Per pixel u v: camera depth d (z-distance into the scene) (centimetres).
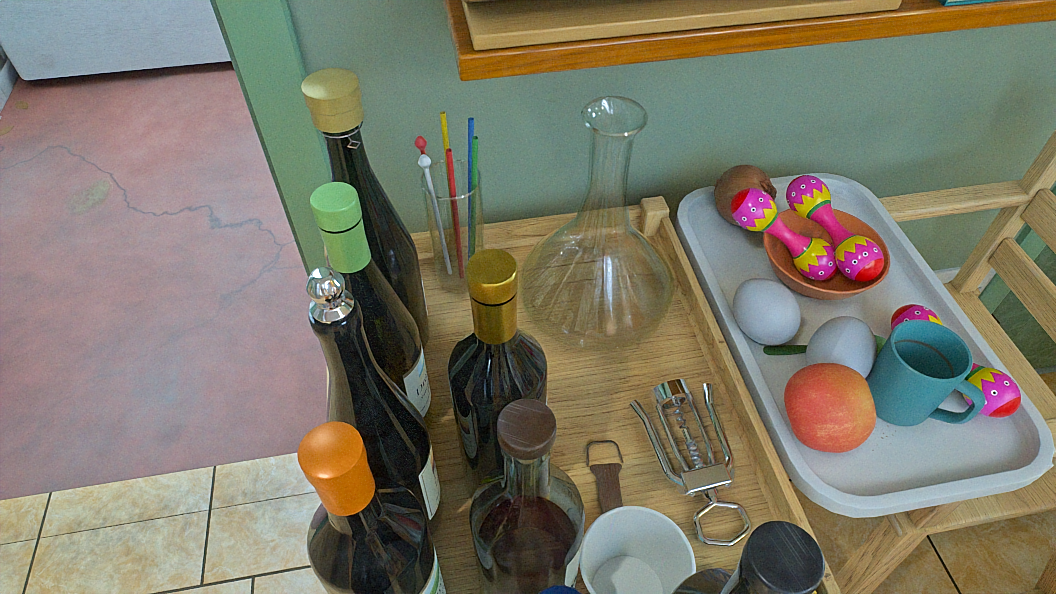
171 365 167.6
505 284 43.9
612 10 53.7
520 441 39.5
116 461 151.4
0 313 177.9
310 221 90.8
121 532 141.3
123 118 231.4
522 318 80.7
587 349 77.8
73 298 181.1
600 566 61.7
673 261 84.9
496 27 52.0
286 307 179.2
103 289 183.1
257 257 190.6
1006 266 99.3
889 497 62.9
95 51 235.1
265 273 186.8
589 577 58.9
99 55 236.4
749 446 69.7
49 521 142.7
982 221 118.9
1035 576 135.7
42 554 138.4
